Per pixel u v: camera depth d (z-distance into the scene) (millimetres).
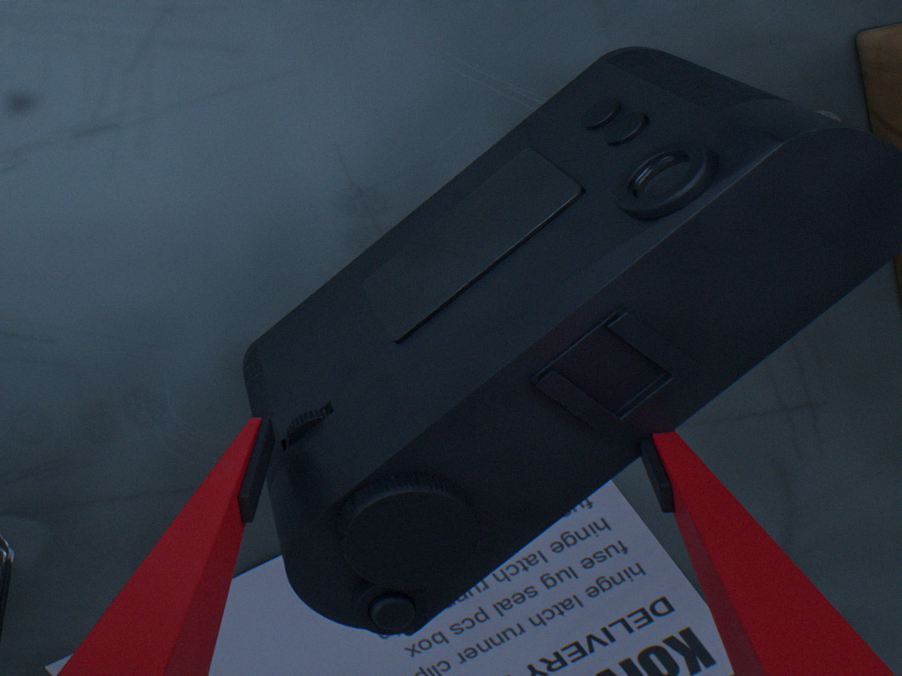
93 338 286
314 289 287
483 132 282
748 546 169
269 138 278
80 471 293
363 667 308
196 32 272
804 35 283
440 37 276
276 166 280
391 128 280
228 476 211
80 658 157
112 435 291
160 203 280
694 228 204
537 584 308
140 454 293
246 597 302
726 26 281
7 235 278
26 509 294
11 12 267
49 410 289
